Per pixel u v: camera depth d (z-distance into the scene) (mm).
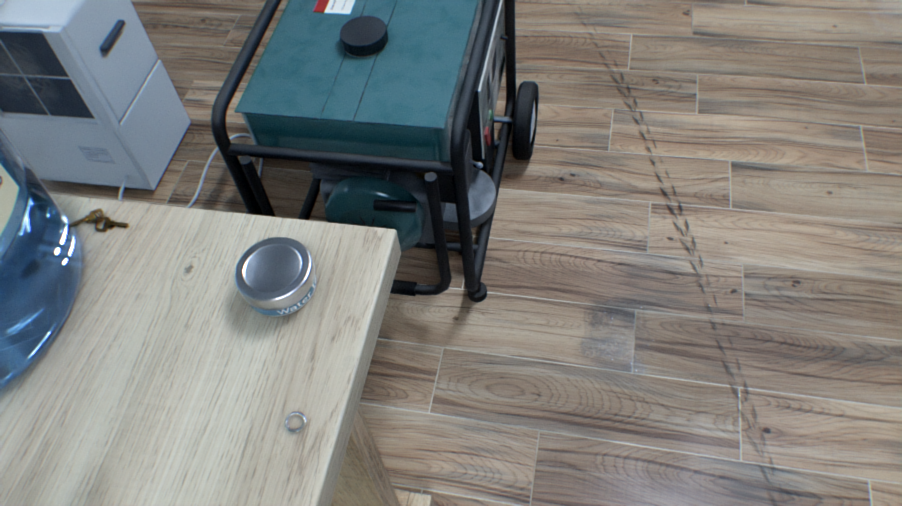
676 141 1899
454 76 1325
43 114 1788
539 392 1539
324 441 596
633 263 1700
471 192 1669
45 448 616
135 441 612
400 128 1274
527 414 1514
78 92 1698
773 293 1622
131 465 600
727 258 1684
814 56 2030
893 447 1408
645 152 1888
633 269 1690
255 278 658
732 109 1945
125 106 1785
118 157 1855
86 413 631
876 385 1481
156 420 621
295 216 1874
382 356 1621
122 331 675
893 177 1772
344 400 616
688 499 1390
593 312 1636
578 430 1485
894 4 2124
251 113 1320
